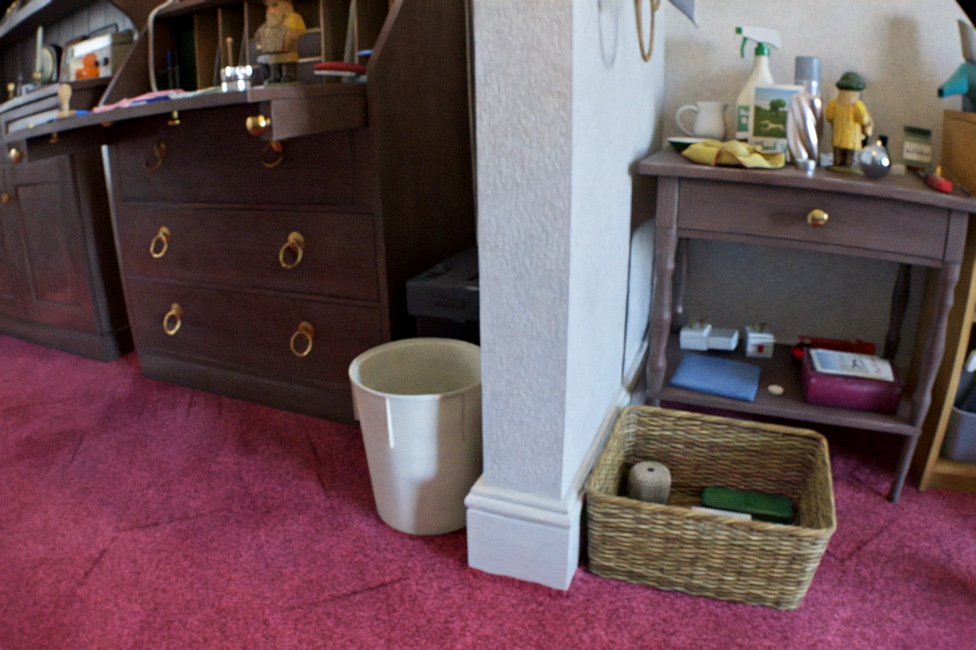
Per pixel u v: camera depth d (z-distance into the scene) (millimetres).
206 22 1586
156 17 1517
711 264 1499
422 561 1039
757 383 1221
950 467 1098
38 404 1561
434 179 1420
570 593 955
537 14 698
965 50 989
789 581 903
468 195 1599
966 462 1105
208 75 1642
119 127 1439
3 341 2029
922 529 1022
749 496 1095
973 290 974
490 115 765
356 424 1464
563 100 725
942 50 1100
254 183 1333
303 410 1515
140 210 1502
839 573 950
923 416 1030
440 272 1267
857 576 937
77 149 1365
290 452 1361
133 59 1490
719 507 1076
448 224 1517
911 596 869
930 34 1099
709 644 843
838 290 1399
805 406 1144
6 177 1758
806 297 1436
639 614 911
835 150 1046
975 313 989
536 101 737
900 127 1214
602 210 928
